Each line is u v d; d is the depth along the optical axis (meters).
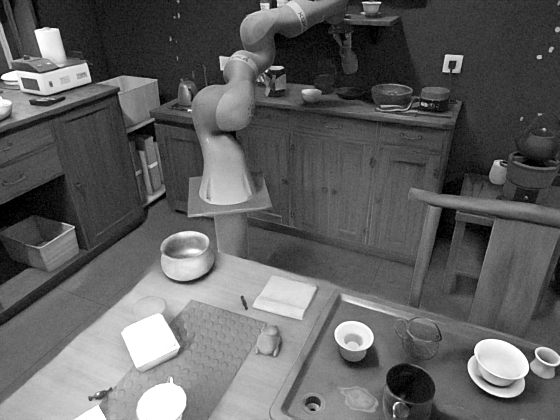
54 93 2.218
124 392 0.905
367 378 0.882
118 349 1.008
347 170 2.260
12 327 2.046
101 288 2.273
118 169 2.501
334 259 2.459
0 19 2.401
